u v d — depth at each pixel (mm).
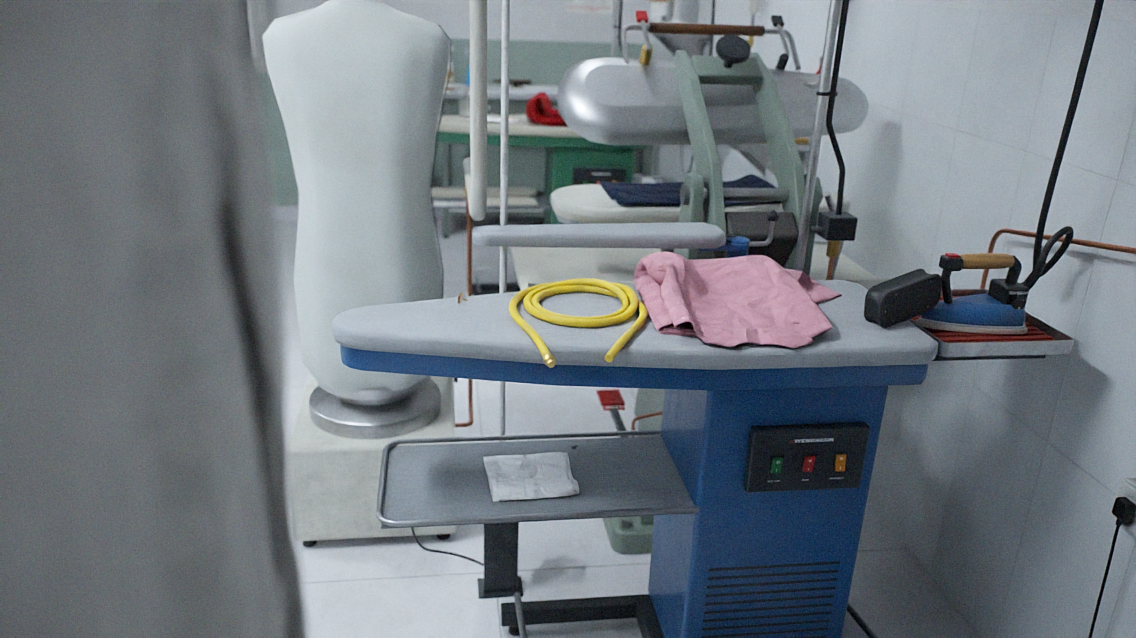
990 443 2216
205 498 313
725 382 1641
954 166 2350
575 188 2650
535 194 4196
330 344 2362
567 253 2828
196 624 323
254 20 4852
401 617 2265
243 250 354
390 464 1901
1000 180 2158
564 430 3224
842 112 2469
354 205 2266
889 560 2566
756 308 1760
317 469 2413
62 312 182
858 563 2547
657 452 1991
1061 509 1964
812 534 1849
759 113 2407
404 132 2236
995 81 2171
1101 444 1841
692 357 1606
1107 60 1806
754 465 1735
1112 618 1819
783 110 2290
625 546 2529
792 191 2190
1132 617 1766
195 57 285
